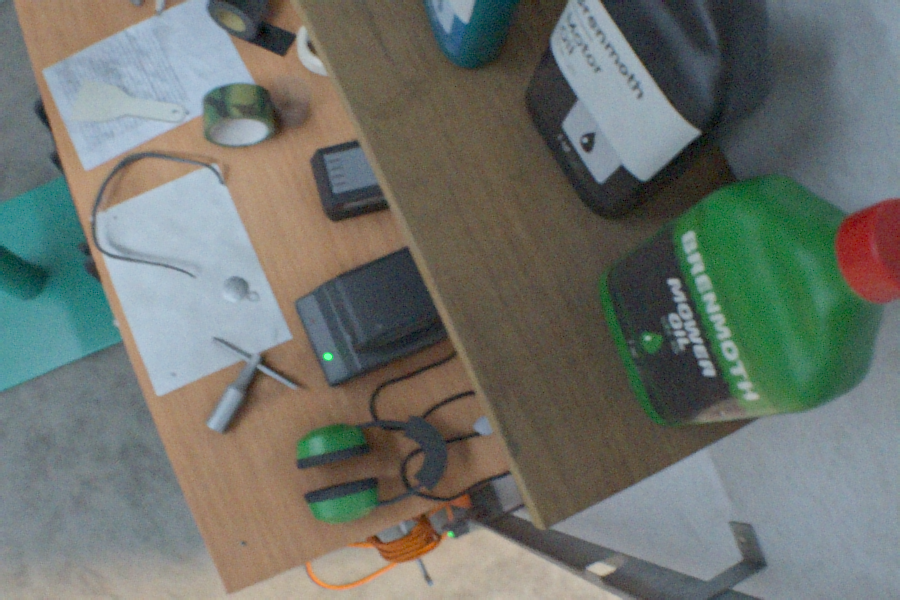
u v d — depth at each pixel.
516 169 0.452
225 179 1.024
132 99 1.029
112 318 1.831
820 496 0.501
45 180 1.894
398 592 1.771
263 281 1.002
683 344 0.348
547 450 0.425
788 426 0.514
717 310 0.307
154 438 1.801
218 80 1.048
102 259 0.996
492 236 0.444
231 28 1.041
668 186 0.456
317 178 0.980
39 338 1.812
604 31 0.328
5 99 1.928
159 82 1.043
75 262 1.849
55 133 1.023
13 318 1.817
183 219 1.011
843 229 0.232
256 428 0.970
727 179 0.460
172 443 0.961
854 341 0.255
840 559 0.499
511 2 0.388
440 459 0.932
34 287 1.791
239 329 0.990
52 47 1.046
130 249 1.000
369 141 0.450
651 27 0.297
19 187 1.887
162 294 0.992
